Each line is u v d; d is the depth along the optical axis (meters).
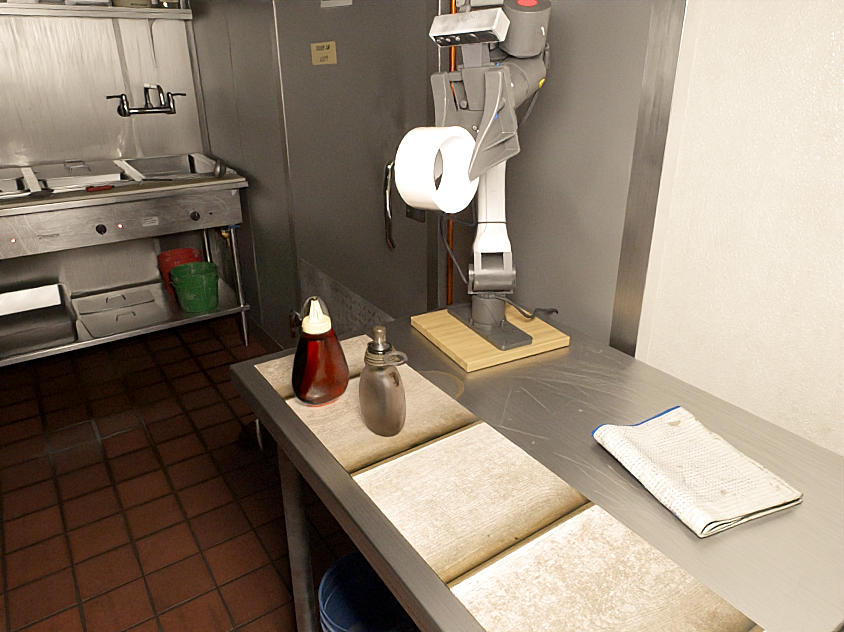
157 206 2.583
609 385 0.997
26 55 2.674
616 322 1.138
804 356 0.874
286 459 1.103
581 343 1.136
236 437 2.361
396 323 1.218
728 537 0.693
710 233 0.950
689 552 0.672
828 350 0.846
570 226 1.186
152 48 2.924
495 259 1.079
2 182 2.497
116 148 2.976
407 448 0.837
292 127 2.183
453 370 1.043
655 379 1.015
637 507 0.736
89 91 2.842
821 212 0.815
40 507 2.013
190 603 1.667
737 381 0.968
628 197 1.054
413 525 0.704
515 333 1.111
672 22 0.921
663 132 0.973
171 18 2.671
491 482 0.772
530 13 0.715
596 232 1.136
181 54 3.005
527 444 0.851
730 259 0.933
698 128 0.929
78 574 1.760
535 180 1.238
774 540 0.689
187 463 2.217
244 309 2.973
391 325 1.209
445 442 0.849
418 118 1.528
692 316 1.008
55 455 2.264
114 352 3.011
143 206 2.552
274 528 1.920
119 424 2.445
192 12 2.829
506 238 1.074
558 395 0.969
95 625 1.608
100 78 2.850
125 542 1.870
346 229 2.005
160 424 2.444
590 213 1.138
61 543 1.869
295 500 1.140
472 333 1.134
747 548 0.678
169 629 1.595
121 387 2.706
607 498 0.750
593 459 0.820
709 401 0.953
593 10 1.037
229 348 3.048
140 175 2.625
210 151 3.092
